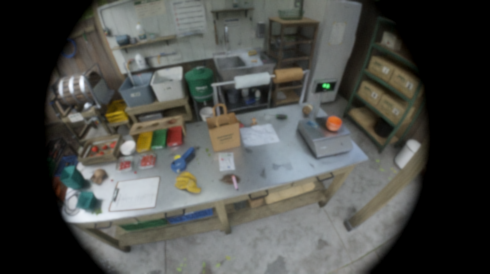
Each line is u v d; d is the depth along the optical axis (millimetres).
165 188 1051
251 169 1126
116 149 1235
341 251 1404
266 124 1455
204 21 2360
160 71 2644
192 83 2383
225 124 1273
